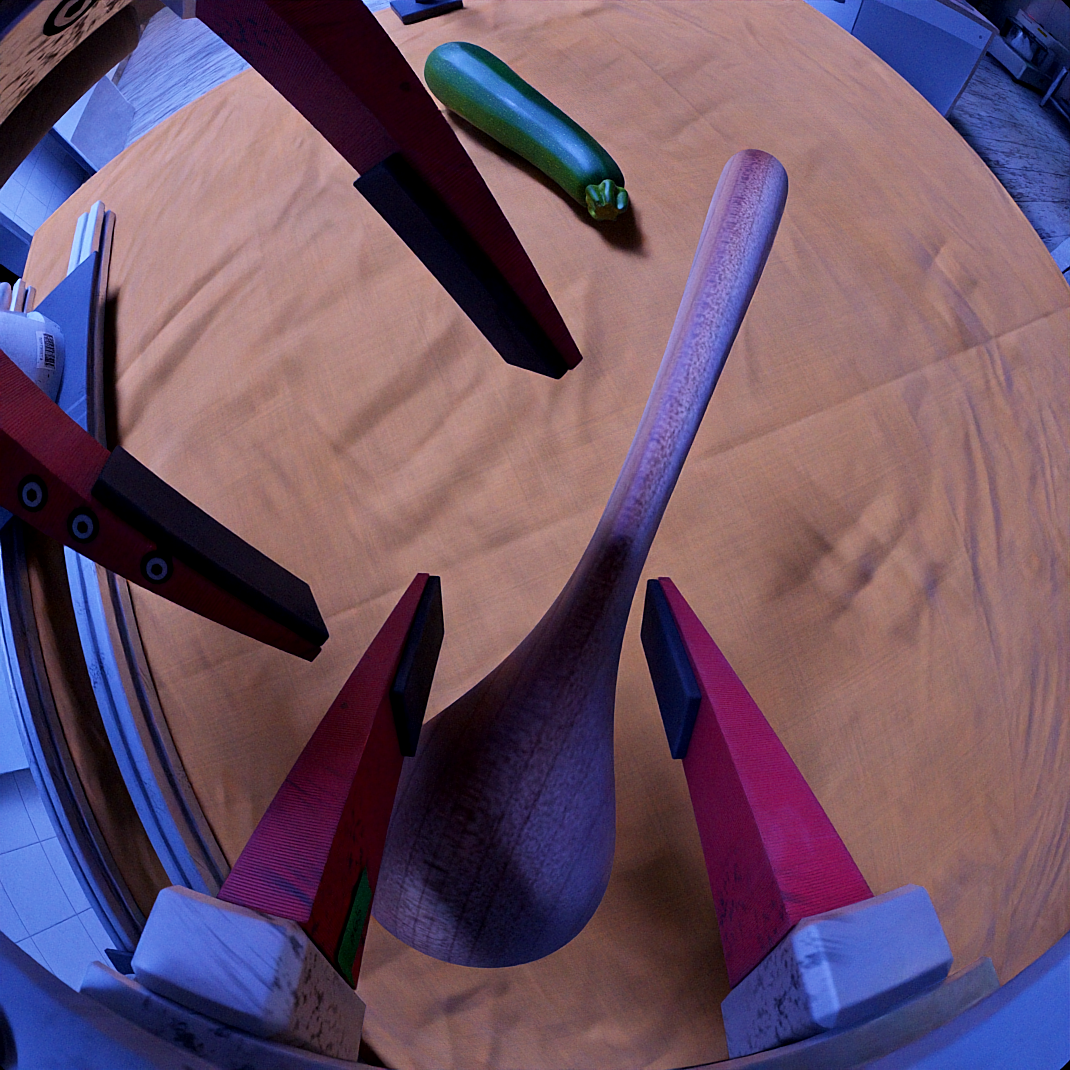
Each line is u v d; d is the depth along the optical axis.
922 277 0.258
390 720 0.067
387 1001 0.222
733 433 0.253
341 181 0.292
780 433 0.251
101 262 0.294
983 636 0.228
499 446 0.259
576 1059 0.209
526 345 0.059
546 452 0.257
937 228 0.263
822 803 0.225
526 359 0.064
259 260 0.288
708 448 0.252
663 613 0.086
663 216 0.272
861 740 0.228
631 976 0.218
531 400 0.261
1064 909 0.177
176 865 0.213
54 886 0.654
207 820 0.243
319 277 0.281
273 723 0.248
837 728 0.230
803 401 0.252
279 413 0.270
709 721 0.063
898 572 0.237
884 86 0.287
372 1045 0.216
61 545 0.273
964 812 0.213
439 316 0.271
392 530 0.257
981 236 0.260
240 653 0.254
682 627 0.080
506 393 0.263
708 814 0.059
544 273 0.271
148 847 0.242
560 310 0.267
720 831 0.054
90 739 0.254
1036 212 1.159
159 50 1.724
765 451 0.250
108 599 0.241
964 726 0.222
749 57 0.294
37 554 0.275
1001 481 0.238
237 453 0.269
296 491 0.264
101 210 0.291
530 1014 0.217
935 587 0.234
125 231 0.310
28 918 0.502
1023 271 0.255
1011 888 0.196
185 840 0.216
